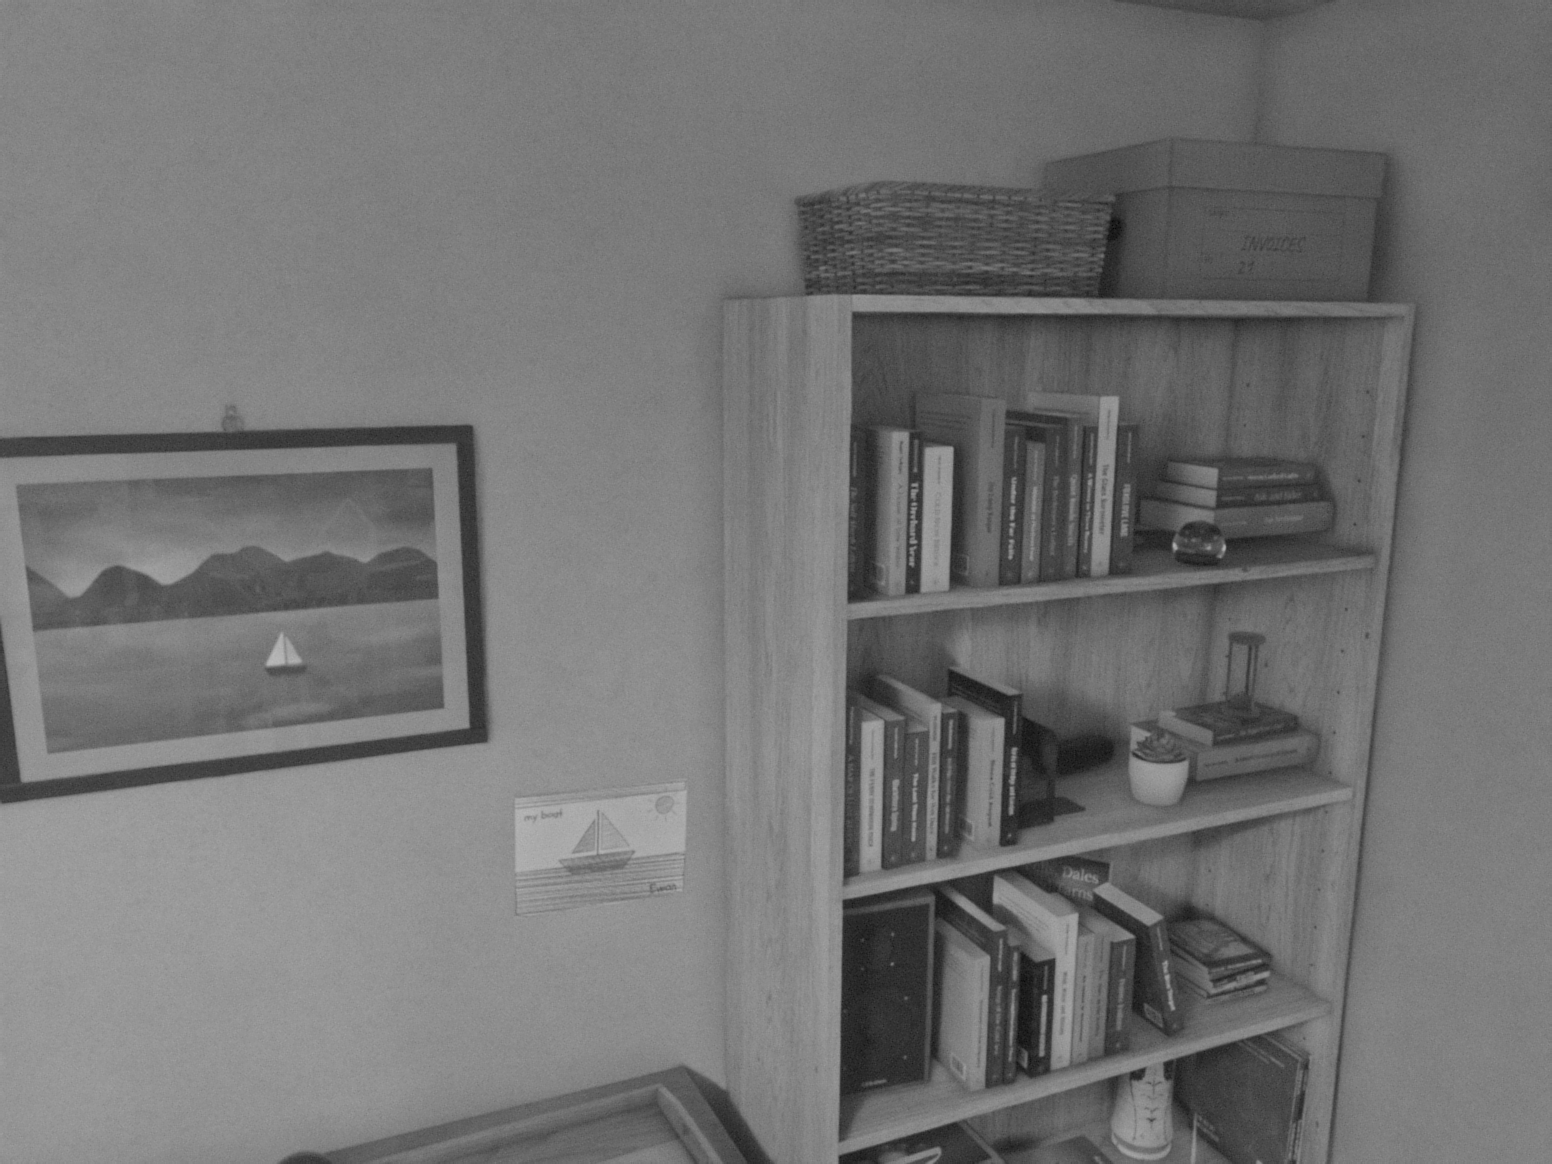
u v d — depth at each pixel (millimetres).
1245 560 1792
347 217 1520
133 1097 1610
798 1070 1687
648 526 1749
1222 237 1659
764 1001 1778
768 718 1684
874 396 1814
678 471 1752
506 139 1578
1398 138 1809
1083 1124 2255
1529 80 1628
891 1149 1915
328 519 1563
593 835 1801
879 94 1769
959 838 1713
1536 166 1628
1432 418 1795
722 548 1801
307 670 1587
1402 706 1879
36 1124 1569
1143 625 2097
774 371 1579
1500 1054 1777
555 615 1719
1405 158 1801
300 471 1539
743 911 1825
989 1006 1734
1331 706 1938
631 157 1645
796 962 1664
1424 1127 1902
